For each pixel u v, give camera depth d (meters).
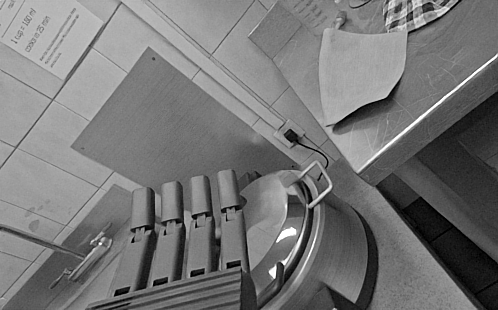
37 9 0.856
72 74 0.943
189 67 0.970
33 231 1.178
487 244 0.556
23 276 1.267
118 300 0.152
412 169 0.462
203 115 1.043
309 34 0.842
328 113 0.505
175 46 0.917
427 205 1.308
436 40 0.449
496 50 0.367
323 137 1.152
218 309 0.132
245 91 1.006
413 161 0.459
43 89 0.952
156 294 0.149
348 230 0.779
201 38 0.936
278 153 1.152
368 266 0.778
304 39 0.850
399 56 0.480
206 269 0.176
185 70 0.973
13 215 1.137
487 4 0.420
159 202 1.193
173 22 0.909
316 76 0.666
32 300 1.294
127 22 0.895
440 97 0.384
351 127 0.475
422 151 1.164
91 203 1.156
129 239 0.204
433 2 0.481
